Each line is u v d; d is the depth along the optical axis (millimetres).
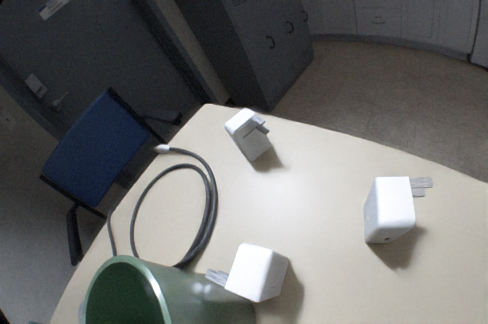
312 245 132
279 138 213
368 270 103
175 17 992
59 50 645
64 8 550
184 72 1316
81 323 141
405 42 1270
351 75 1325
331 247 125
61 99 723
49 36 559
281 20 1156
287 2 1132
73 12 606
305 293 112
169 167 253
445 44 920
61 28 596
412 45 1238
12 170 413
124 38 925
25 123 542
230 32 955
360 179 147
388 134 906
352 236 123
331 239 129
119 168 674
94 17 721
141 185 267
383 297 87
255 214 168
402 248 100
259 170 197
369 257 108
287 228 148
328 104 1231
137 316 90
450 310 54
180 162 260
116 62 952
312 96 1346
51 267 323
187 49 1154
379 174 141
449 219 91
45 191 573
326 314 97
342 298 99
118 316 78
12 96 437
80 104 865
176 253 172
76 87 812
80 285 189
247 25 964
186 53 1149
